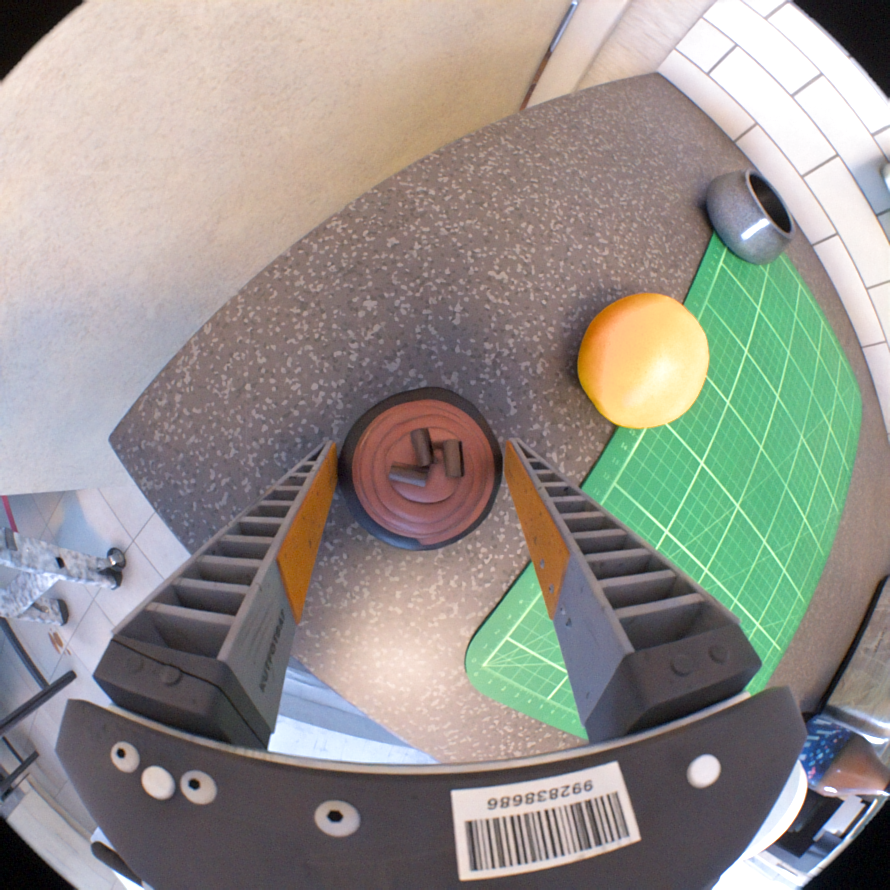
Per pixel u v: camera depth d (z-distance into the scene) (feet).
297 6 0.386
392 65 0.783
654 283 0.727
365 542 0.631
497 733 0.649
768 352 0.768
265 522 0.332
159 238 0.778
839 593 0.841
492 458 0.534
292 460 0.619
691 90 0.784
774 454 0.758
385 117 1.026
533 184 0.698
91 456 1.189
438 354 0.657
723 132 0.838
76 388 0.878
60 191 0.377
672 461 0.704
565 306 0.693
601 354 0.543
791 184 0.764
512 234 0.685
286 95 0.667
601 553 0.292
